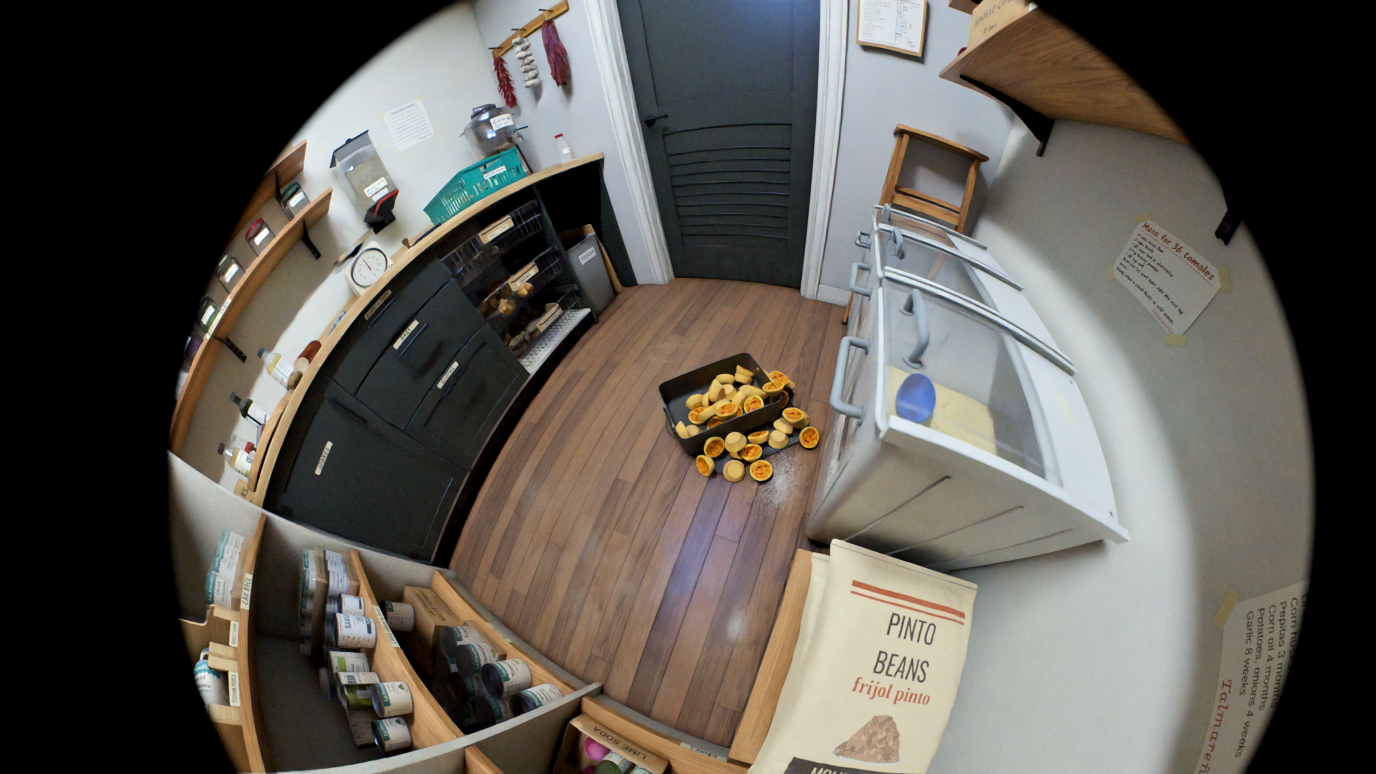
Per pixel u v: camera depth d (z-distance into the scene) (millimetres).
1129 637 107
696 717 623
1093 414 237
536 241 769
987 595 458
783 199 843
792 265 1173
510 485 925
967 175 385
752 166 710
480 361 728
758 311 1221
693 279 1403
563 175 681
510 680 479
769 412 870
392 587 481
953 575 613
